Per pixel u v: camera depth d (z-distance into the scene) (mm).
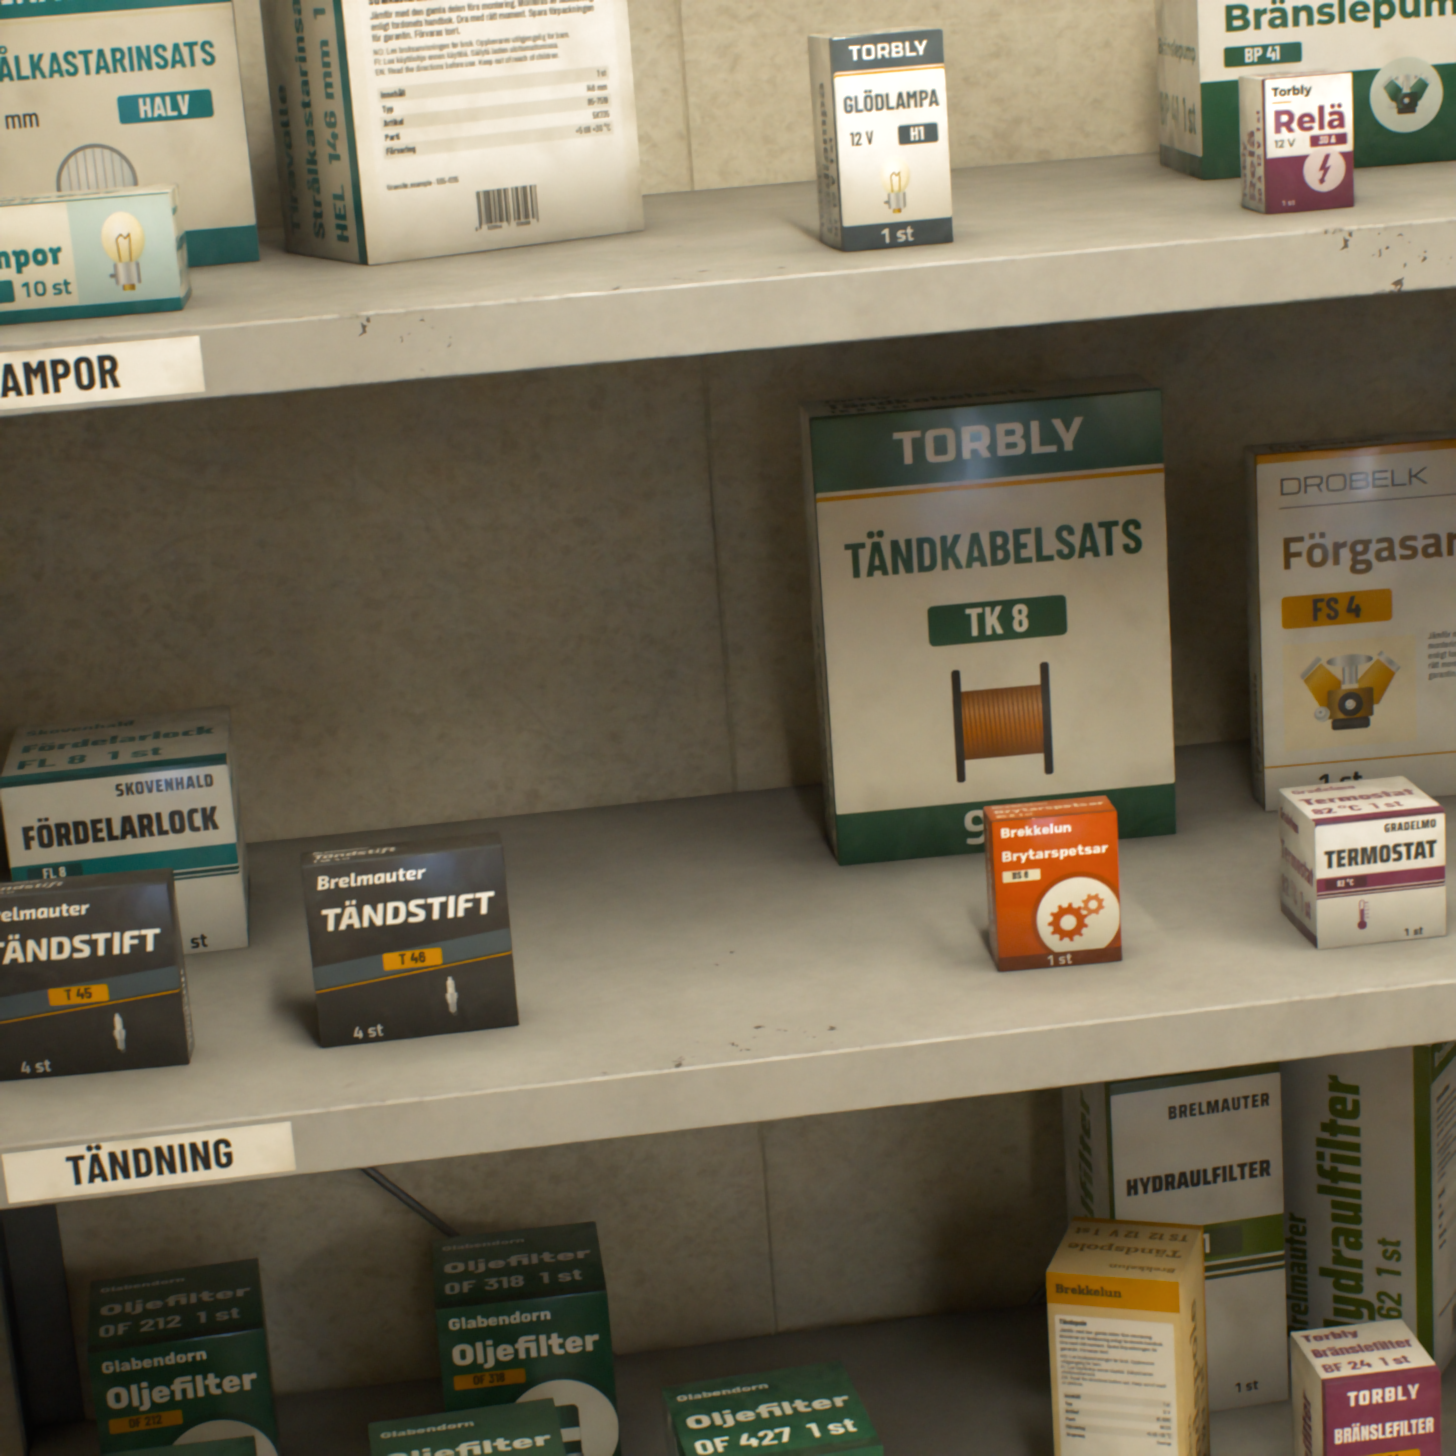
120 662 1792
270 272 1485
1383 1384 1582
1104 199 1538
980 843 1691
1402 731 1721
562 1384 1742
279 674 1806
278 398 1765
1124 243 1350
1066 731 1679
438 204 1492
